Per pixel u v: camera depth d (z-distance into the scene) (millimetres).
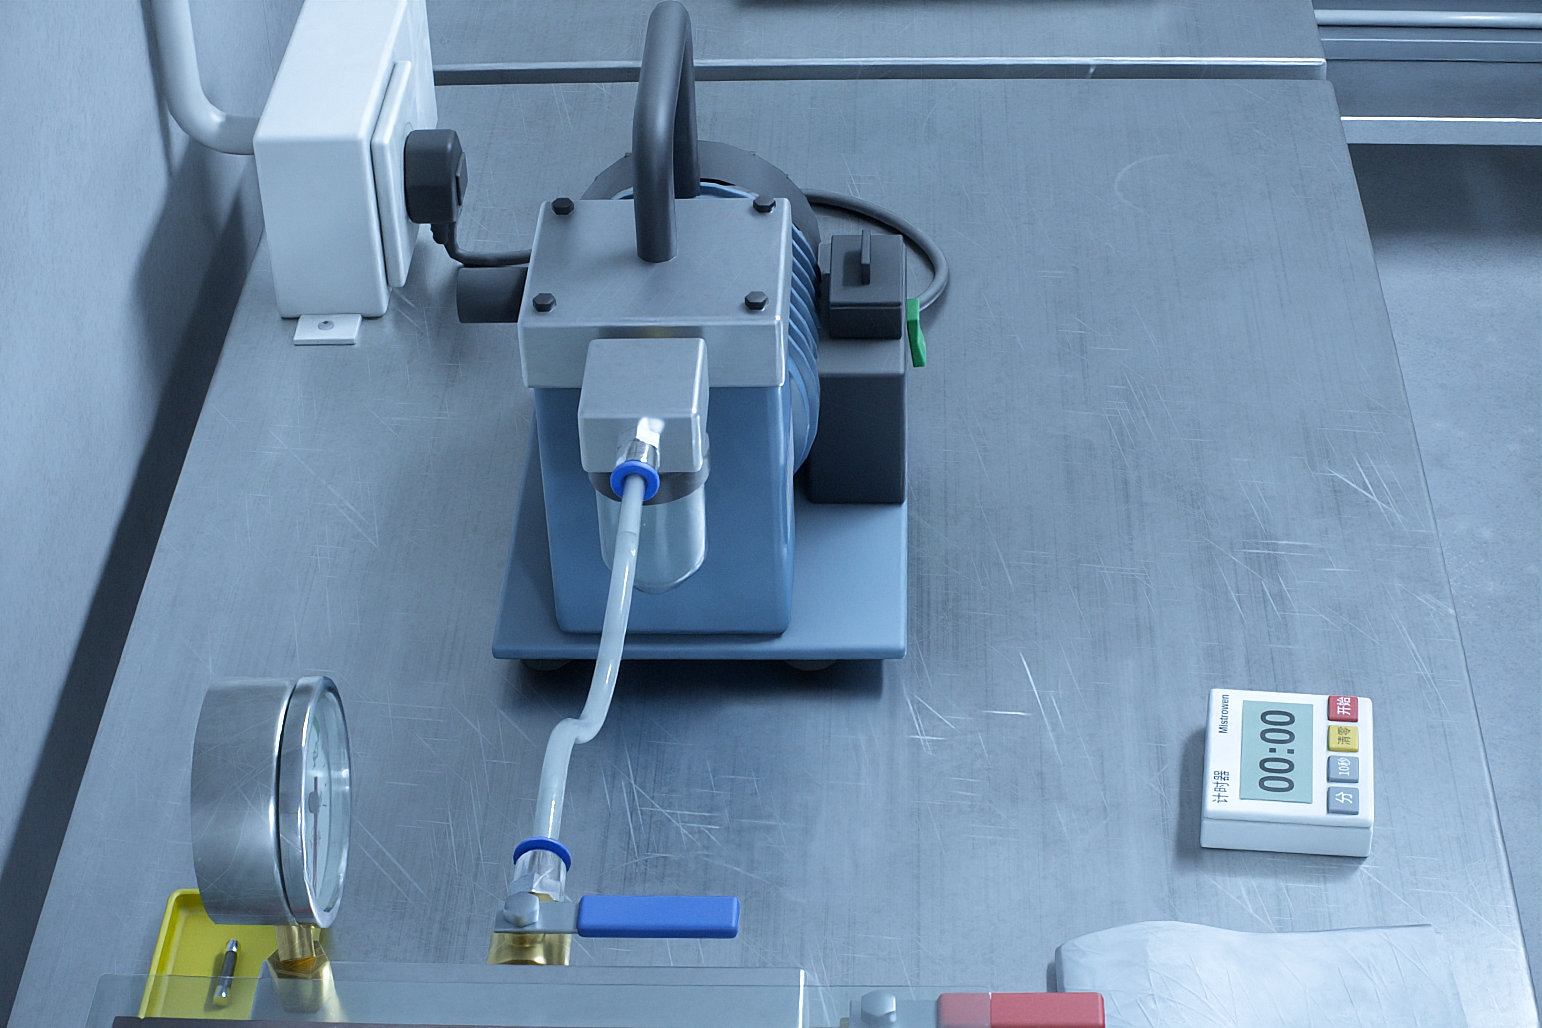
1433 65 2893
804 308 1245
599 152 1569
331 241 1420
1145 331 1417
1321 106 1588
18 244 1246
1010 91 1609
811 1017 1068
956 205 1514
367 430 1371
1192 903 1108
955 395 1379
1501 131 2812
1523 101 2832
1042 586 1264
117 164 1405
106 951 1103
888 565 1246
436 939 1105
